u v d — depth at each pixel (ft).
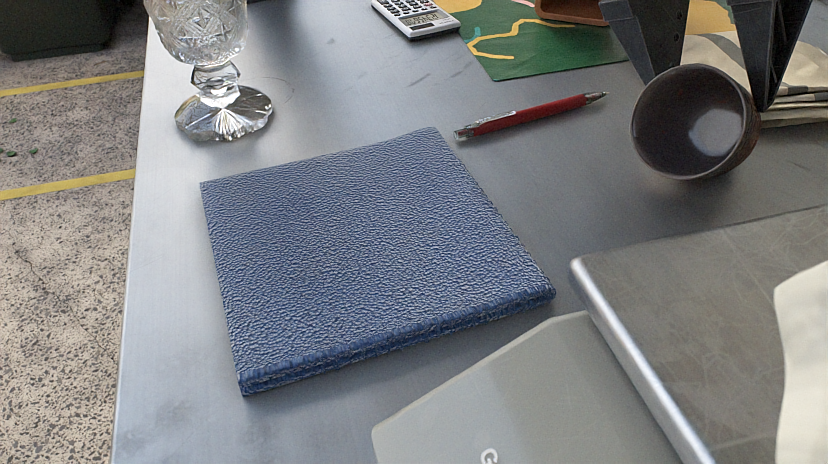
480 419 0.809
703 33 2.080
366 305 1.192
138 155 1.652
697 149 1.557
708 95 1.519
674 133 1.563
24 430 4.450
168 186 1.546
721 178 1.509
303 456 1.007
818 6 2.218
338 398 1.085
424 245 1.315
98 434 4.410
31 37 8.520
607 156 1.588
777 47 1.352
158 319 1.229
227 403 1.084
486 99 1.811
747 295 0.770
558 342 0.812
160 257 1.359
